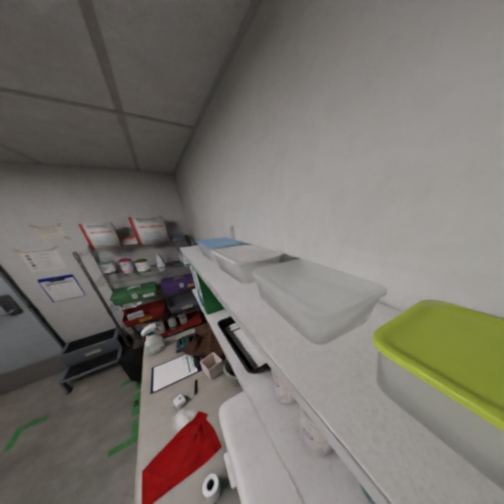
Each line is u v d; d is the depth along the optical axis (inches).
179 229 75.63
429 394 5.85
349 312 10.58
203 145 32.14
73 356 61.20
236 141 21.97
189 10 13.67
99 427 47.75
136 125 30.77
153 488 19.96
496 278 7.41
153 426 25.89
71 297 63.54
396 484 3.99
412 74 7.77
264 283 15.28
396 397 5.80
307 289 13.82
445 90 7.13
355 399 5.79
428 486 3.95
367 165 10.31
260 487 15.13
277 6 12.23
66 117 27.48
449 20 6.58
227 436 18.69
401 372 6.66
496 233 7.07
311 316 10.34
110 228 56.01
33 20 13.92
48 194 52.63
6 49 16.19
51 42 15.71
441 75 7.11
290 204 16.89
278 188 17.72
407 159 8.73
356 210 11.63
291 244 18.53
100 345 64.88
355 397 5.85
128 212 64.30
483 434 4.79
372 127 9.57
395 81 8.29
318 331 9.06
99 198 58.89
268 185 18.98
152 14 13.84
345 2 9.02
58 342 63.37
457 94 6.91
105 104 24.68
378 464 4.31
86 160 48.53
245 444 17.96
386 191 9.88
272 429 12.85
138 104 24.98
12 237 51.72
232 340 21.78
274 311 11.00
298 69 12.24
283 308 11.29
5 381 57.55
